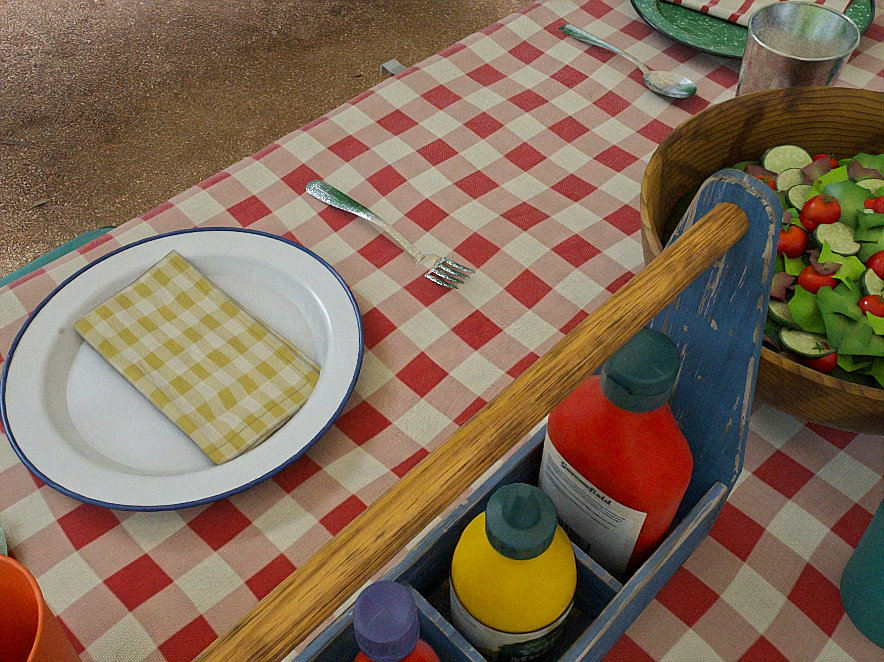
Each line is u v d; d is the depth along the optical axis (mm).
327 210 739
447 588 510
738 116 648
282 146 790
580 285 679
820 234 556
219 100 2094
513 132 806
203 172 1922
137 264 673
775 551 534
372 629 324
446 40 2252
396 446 585
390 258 701
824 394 483
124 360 618
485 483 482
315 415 579
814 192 584
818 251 553
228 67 2184
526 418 296
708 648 496
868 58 874
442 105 833
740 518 548
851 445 582
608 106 830
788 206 589
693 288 408
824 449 581
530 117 820
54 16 2340
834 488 562
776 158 636
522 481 514
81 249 705
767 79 690
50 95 2110
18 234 1798
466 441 286
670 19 919
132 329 639
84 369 625
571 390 309
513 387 301
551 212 734
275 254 678
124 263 673
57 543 542
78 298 650
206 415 589
